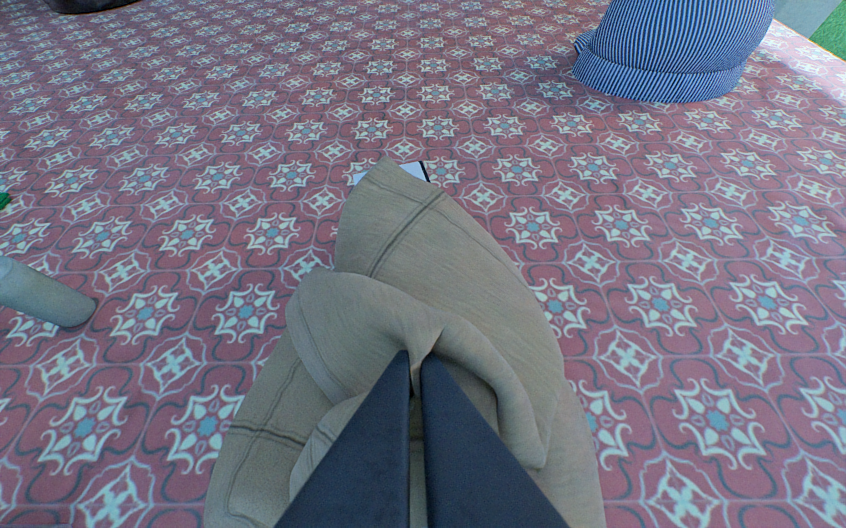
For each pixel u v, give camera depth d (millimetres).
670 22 323
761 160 310
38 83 440
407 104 385
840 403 186
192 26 545
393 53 465
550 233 265
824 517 157
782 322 215
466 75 422
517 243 260
